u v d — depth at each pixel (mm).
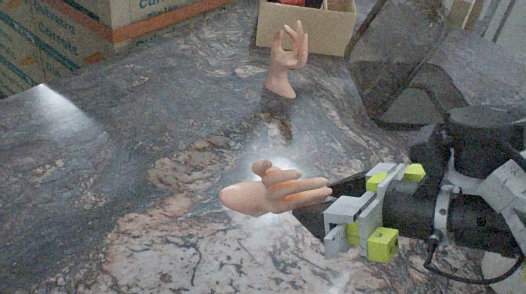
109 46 1166
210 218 736
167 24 1250
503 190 389
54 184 749
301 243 721
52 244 669
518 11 3468
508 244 415
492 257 693
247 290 652
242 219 742
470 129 408
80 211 717
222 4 1381
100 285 632
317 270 689
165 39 1106
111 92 937
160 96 946
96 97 920
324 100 1001
